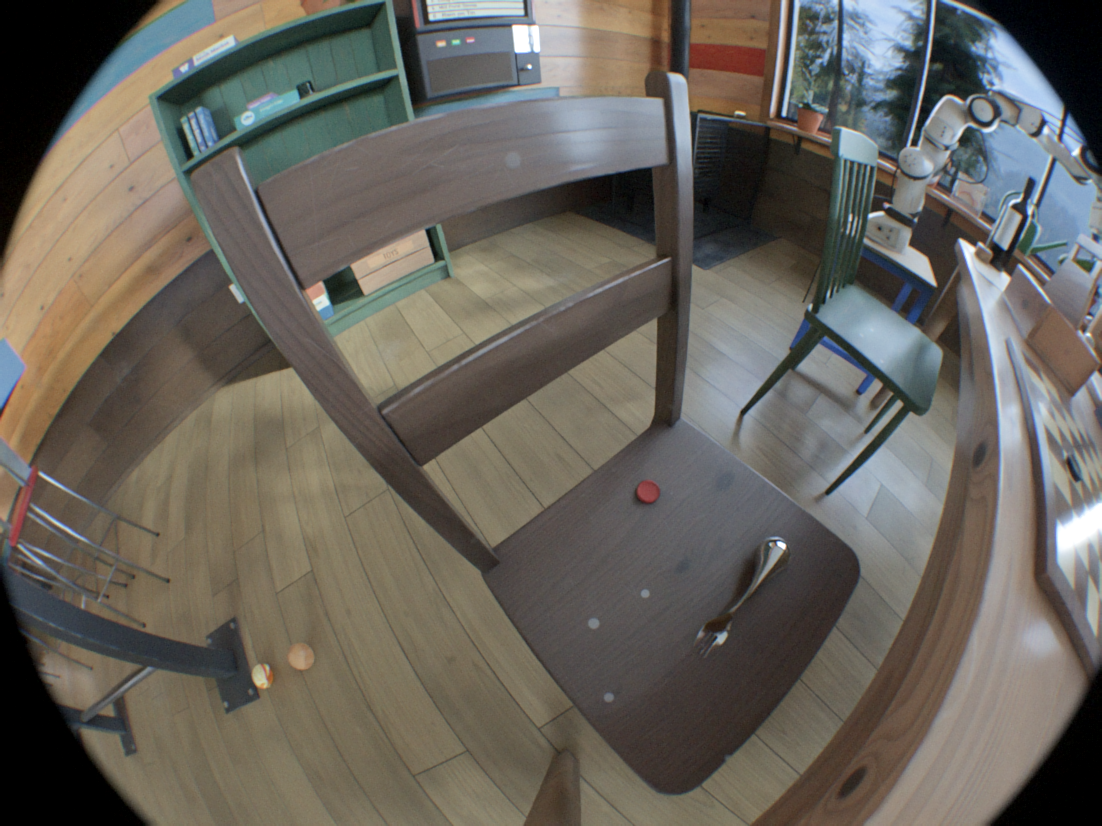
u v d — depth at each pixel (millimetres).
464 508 915
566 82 1450
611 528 414
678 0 879
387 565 813
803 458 942
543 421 1083
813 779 107
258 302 121
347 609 729
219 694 477
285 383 1297
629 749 251
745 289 1518
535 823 237
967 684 50
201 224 673
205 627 608
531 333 260
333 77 781
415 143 133
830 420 1021
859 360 603
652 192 1883
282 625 674
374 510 914
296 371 153
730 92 1477
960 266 418
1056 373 155
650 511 425
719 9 996
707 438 485
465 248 1917
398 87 864
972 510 124
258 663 584
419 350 1336
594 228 1984
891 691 123
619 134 201
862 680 513
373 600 750
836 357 1214
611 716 277
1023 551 73
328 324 1380
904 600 611
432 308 1521
